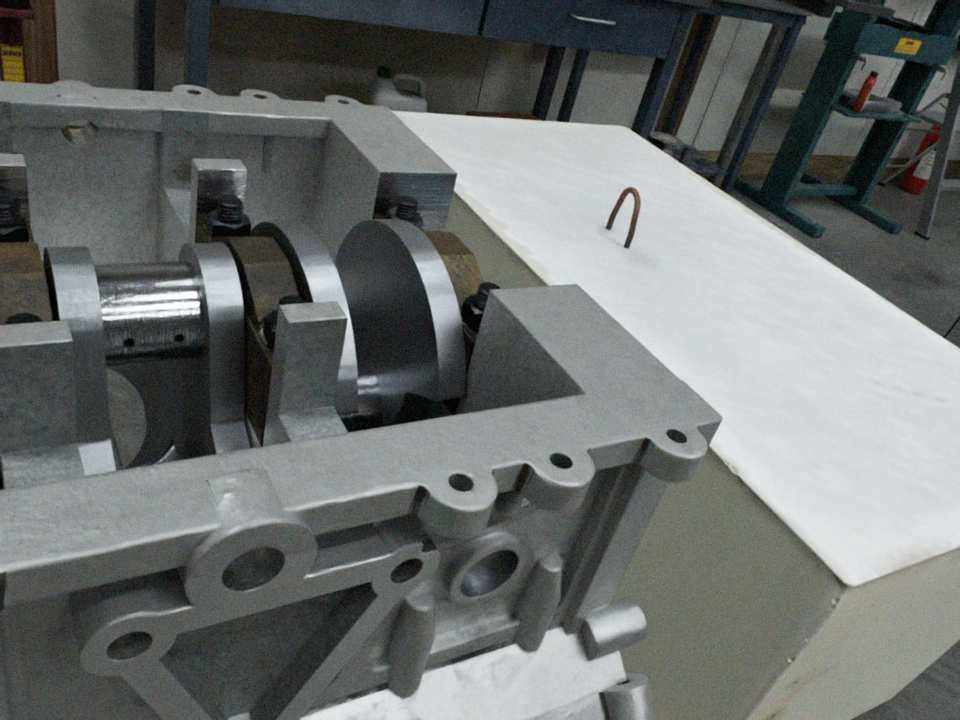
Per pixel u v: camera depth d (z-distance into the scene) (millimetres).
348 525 247
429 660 343
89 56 2359
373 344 442
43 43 2285
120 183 471
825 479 1016
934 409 1236
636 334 1211
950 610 1211
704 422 319
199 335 355
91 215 474
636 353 351
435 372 385
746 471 988
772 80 3048
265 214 528
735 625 1042
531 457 276
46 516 209
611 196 1673
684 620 1137
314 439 257
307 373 327
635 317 1255
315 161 523
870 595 927
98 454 338
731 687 1074
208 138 480
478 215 1437
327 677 286
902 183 4657
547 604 354
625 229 1544
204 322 353
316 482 242
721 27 3458
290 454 249
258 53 2586
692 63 3367
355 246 449
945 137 3861
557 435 289
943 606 1165
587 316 368
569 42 2313
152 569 217
